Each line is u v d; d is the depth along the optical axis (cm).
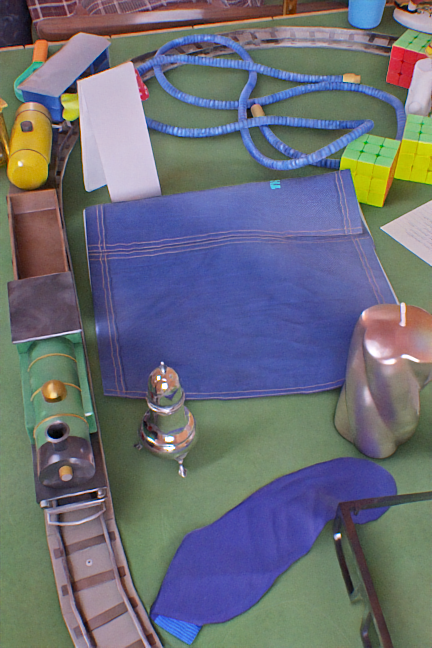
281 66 105.8
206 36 107.5
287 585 54.2
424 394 66.1
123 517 57.9
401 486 59.8
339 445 62.4
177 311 72.6
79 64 90.3
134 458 61.5
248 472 60.6
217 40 107.5
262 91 101.2
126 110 77.9
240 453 61.9
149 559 55.5
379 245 79.7
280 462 61.3
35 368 57.3
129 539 56.6
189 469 60.8
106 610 52.6
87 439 53.8
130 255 77.1
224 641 51.5
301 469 60.7
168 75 104.1
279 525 57.2
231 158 90.5
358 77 101.4
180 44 107.1
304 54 108.2
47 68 89.2
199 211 79.9
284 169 85.8
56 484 53.3
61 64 89.8
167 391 54.4
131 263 76.6
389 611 52.9
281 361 68.3
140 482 60.0
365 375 55.8
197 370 67.5
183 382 66.5
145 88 90.3
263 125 93.4
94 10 171.0
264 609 53.0
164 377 54.2
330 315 72.2
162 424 57.3
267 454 61.8
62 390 54.4
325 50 109.1
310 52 108.7
